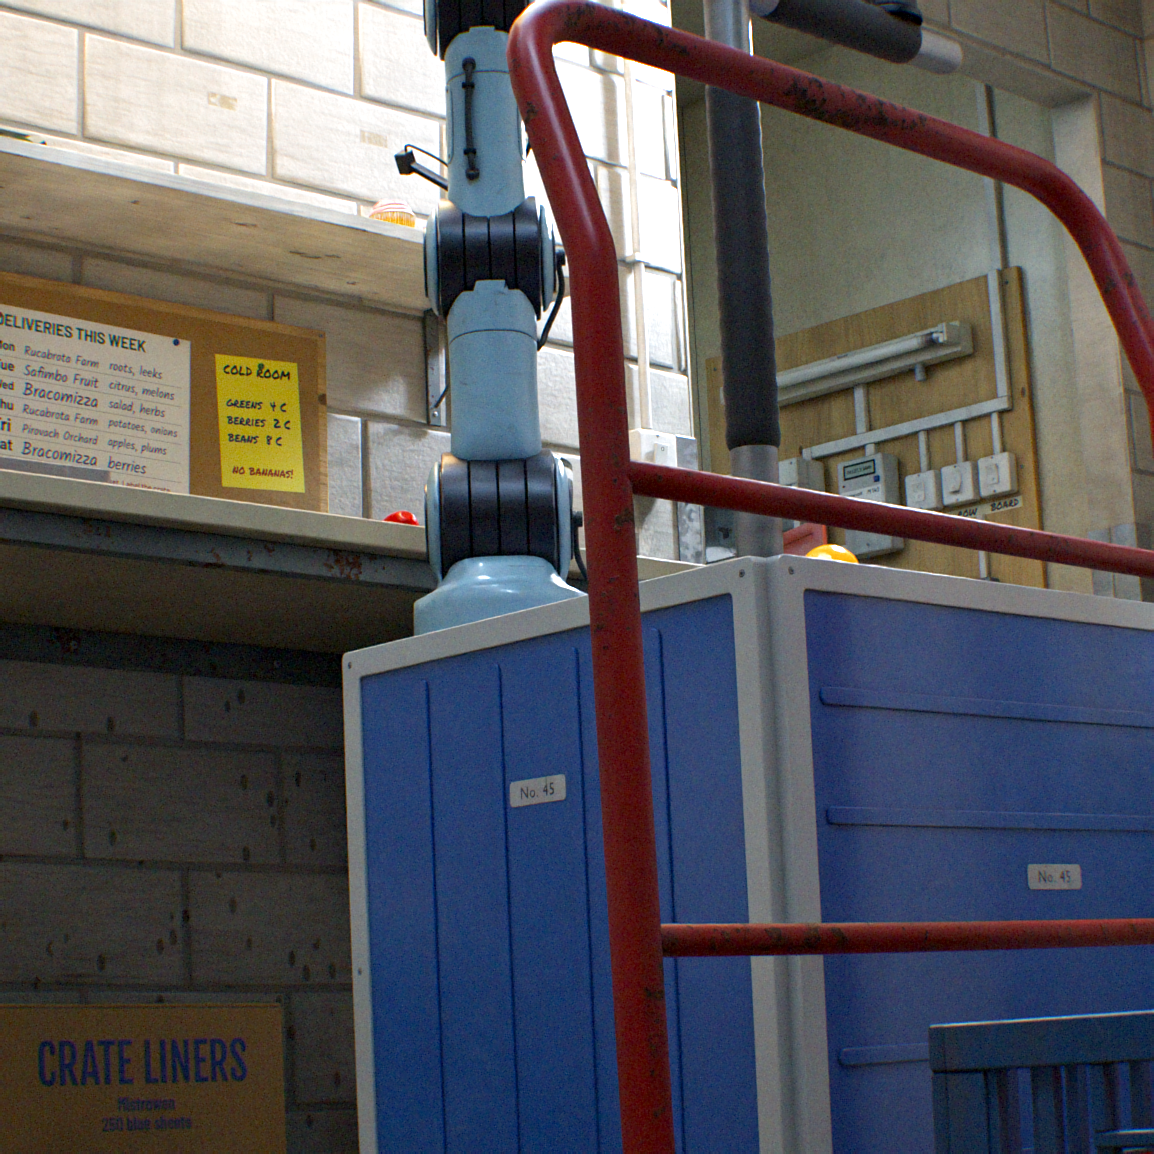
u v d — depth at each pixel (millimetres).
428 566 2657
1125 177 4777
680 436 3788
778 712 1660
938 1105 1235
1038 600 1847
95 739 3012
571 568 2757
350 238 3149
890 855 1701
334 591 2812
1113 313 1743
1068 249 4758
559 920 1791
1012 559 5020
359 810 1976
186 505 2419
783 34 5445
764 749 1651
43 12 3116
